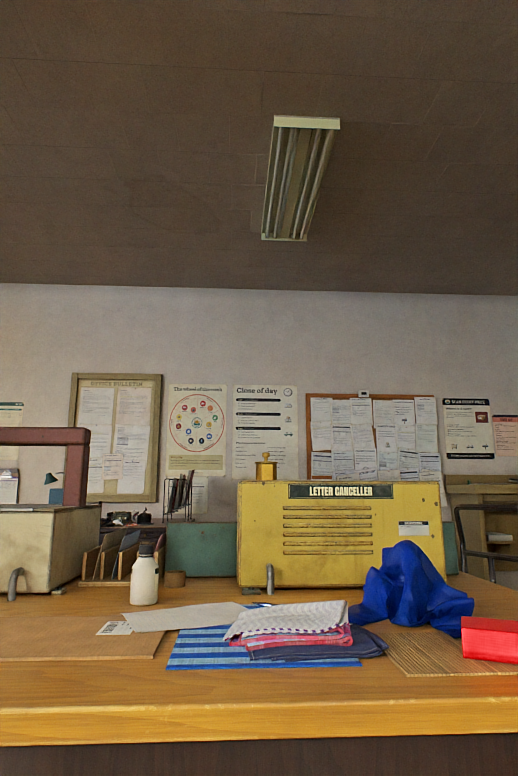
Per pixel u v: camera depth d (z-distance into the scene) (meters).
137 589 0.911
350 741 0.525
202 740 0.483
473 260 4.321
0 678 0.556
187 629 0.747
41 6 2.061
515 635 0.590
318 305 4.951
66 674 0.568
